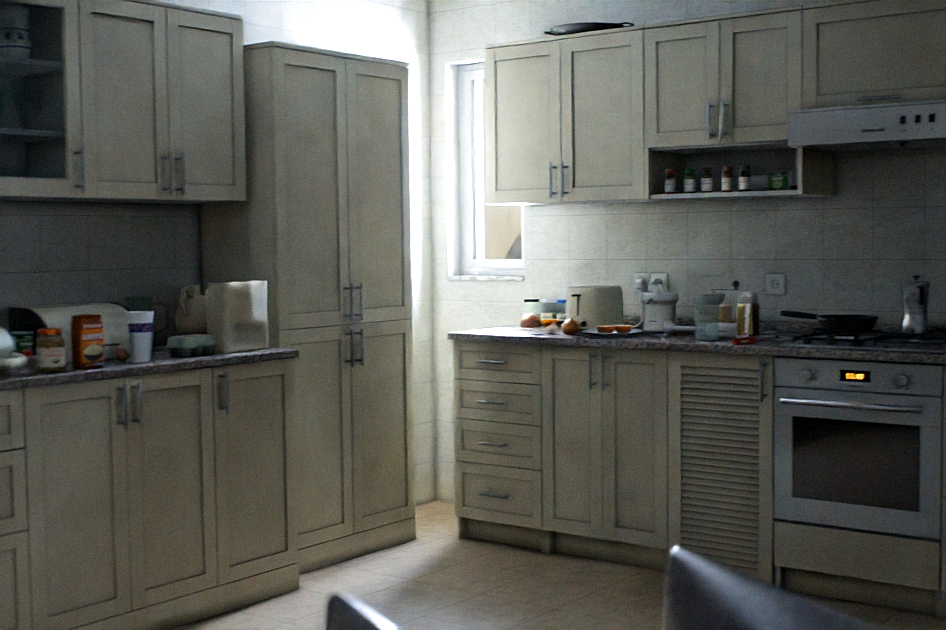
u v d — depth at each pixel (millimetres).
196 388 4267
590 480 4990
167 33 4434
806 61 4621
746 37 4768
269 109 4718
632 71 5066
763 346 4488
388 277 5256
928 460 4172
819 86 4604
